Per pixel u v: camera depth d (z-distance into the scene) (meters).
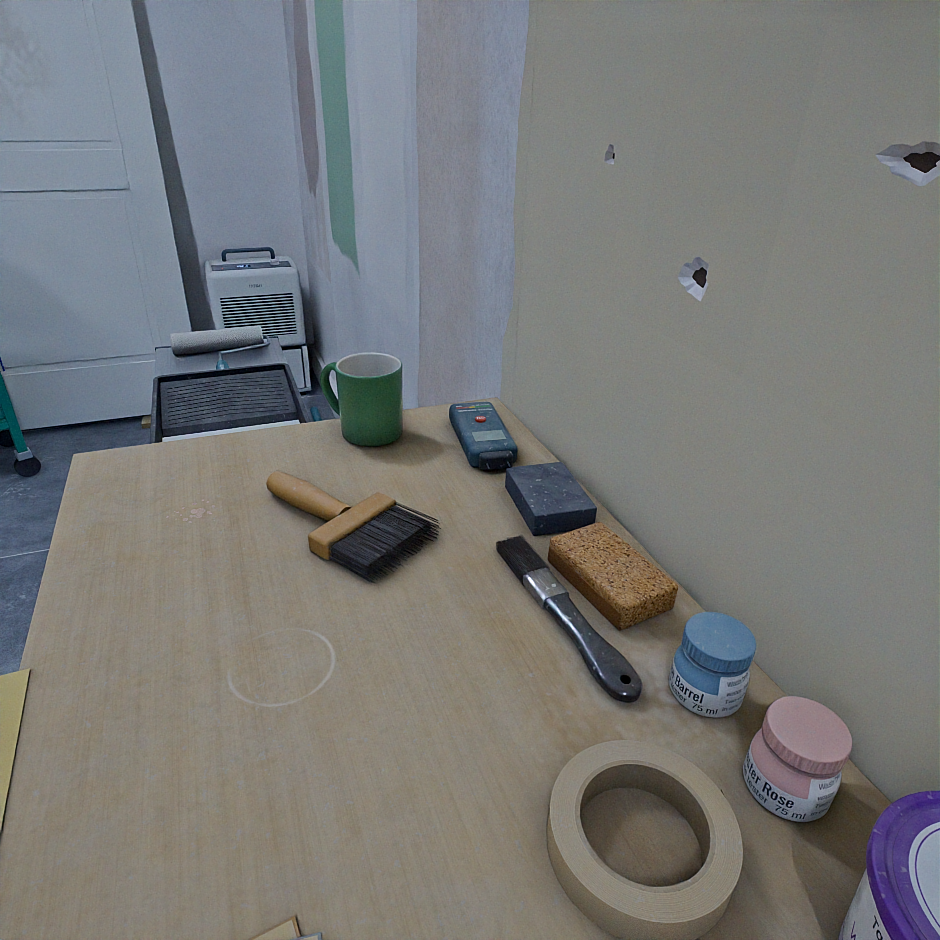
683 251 0.587
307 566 0.635
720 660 0.469
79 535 0.666
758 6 0.473
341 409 0.827
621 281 0.683
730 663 0.469
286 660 0.534
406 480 0.774
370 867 0.397
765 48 0.473
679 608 0.600
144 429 2.475
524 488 0.717
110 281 2.329
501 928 0.371
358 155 1.648
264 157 2.545
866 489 0.453
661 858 0.407
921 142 0.383
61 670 0.518
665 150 0.588
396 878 0.392
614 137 0.655
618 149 0.652
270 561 0.640
